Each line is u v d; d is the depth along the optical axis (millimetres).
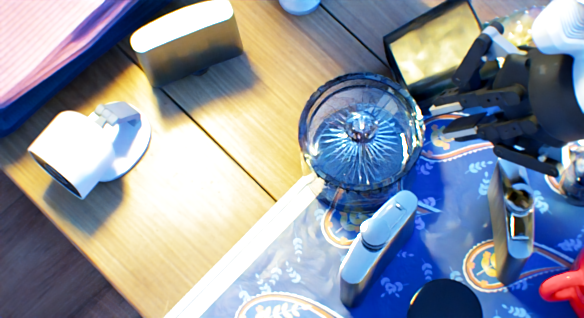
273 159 1280
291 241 1254
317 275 1243
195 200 1269
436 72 1224
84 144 1200
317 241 1253
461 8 1233
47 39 1213
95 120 1235
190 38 1221
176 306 1238
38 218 2087
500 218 1192
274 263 1248
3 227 2084
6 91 1208
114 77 1311
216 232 1259
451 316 1176
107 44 1311
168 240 1258
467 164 1271
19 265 2064
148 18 1320
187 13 1215
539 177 1265
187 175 1277
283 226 1258
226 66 1311
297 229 1257
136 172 1280
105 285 2050
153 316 1236
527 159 1086
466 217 1255
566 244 1244
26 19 1217
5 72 1208
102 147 1206
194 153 1284
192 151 1285
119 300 2042
